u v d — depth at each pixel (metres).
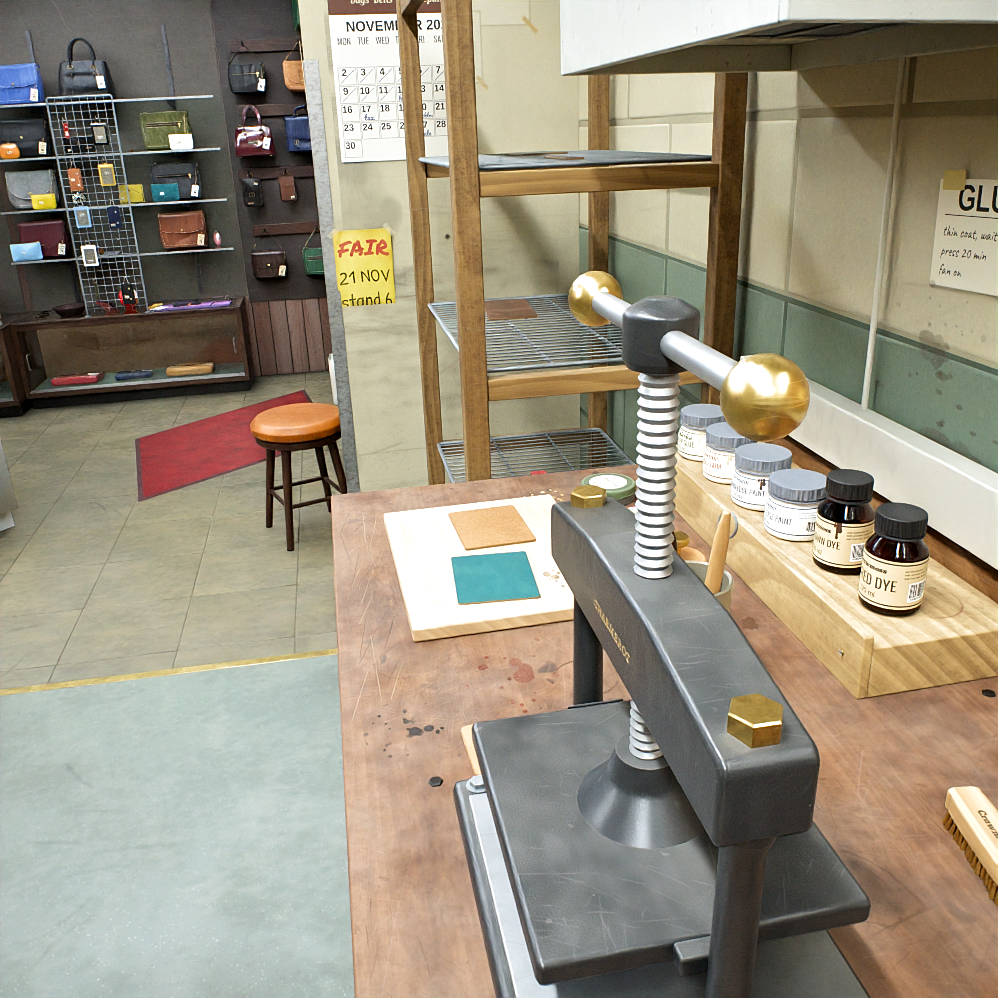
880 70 0.937
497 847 0.586
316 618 2.715
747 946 0.397
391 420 2.217
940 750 0.702
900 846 0.611
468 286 1.226
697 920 0.445
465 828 0.616
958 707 0.753
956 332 0.867
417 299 1.840
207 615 2.755
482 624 0.891
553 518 0.593
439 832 0.642
